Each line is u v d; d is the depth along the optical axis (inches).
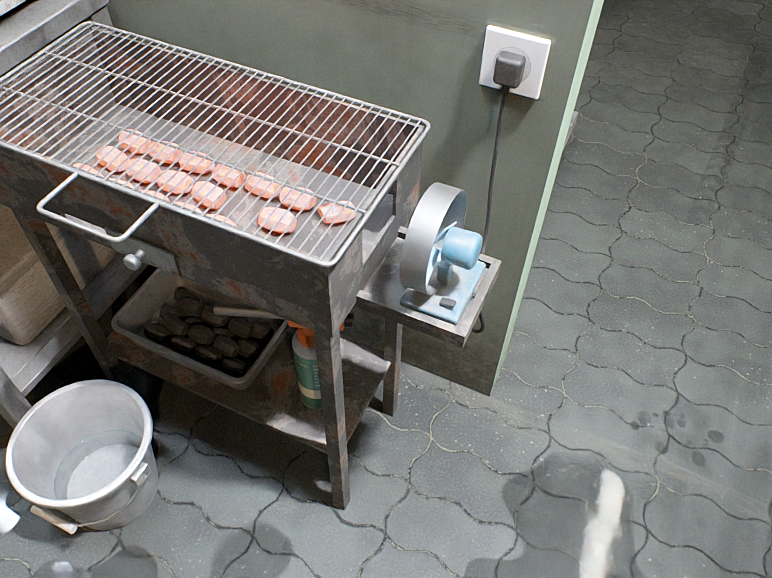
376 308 34.29
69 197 34.67
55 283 44.67
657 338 62.48
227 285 34.00
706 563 49.57
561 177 76.64
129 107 44.46
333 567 48.97
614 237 70.71
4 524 50.58
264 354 47.51
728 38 96.32
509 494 52.69
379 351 51.14
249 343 49.86
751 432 56.46
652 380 59.56
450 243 31.75
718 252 69.57
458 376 58.12
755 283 66.96
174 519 51.03
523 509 51.94
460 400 57.97
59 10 40.48
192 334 49.59
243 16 40.45
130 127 43.14
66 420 50.01
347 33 38.06
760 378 59.87
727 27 98.26
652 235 70.99
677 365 60.61
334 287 30.81
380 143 37.01
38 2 41.00
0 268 47.55
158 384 58.51
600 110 84.87
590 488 53.11
